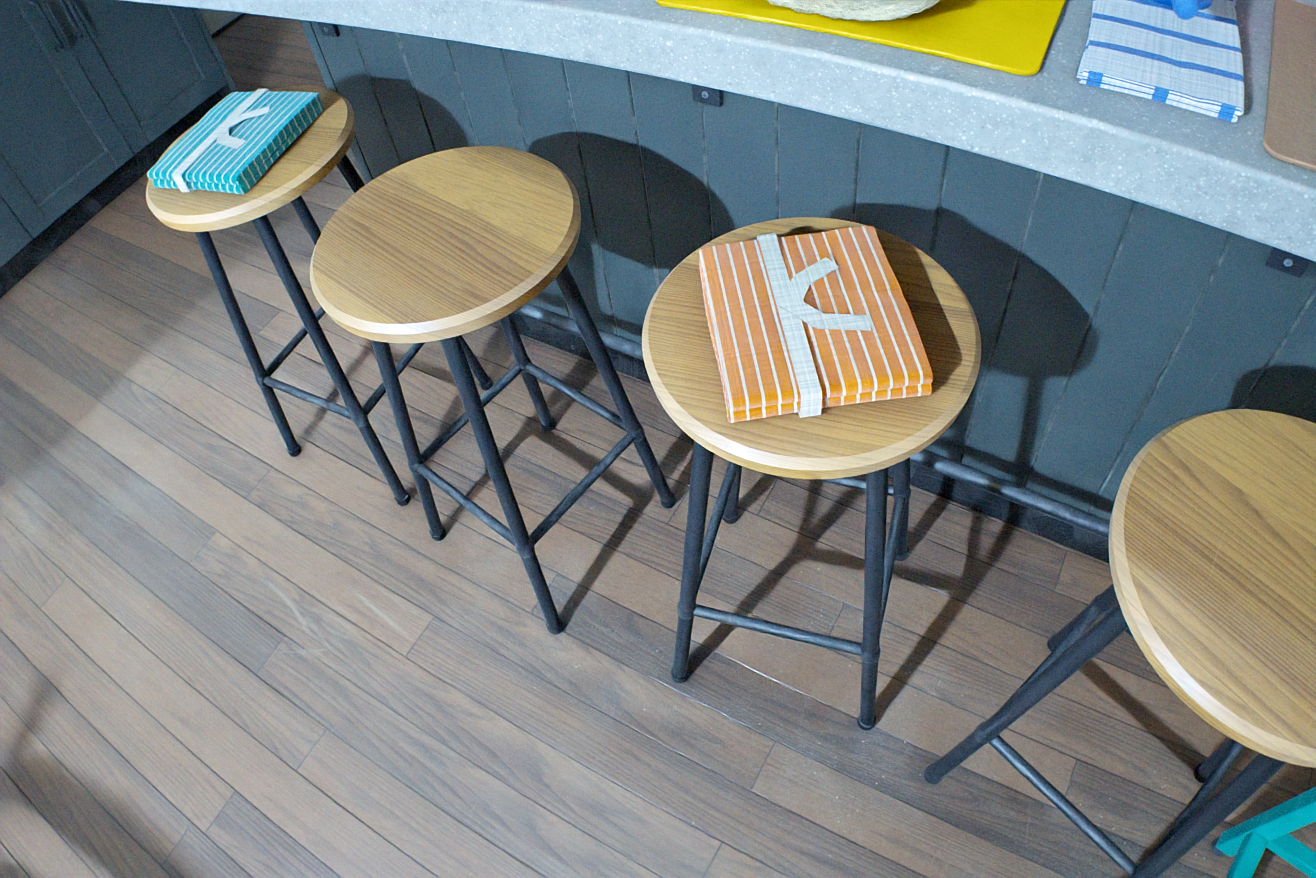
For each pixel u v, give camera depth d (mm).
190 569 1478
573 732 1243
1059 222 918
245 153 1053
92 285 2047
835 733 1204
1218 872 1012
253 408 1705
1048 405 1139
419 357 1739
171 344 1860
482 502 1507
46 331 1958
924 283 822
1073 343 1036
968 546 1361
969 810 1114
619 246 1372
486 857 1140
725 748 1207
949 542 1369
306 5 787
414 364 1729
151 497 1590
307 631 1382
